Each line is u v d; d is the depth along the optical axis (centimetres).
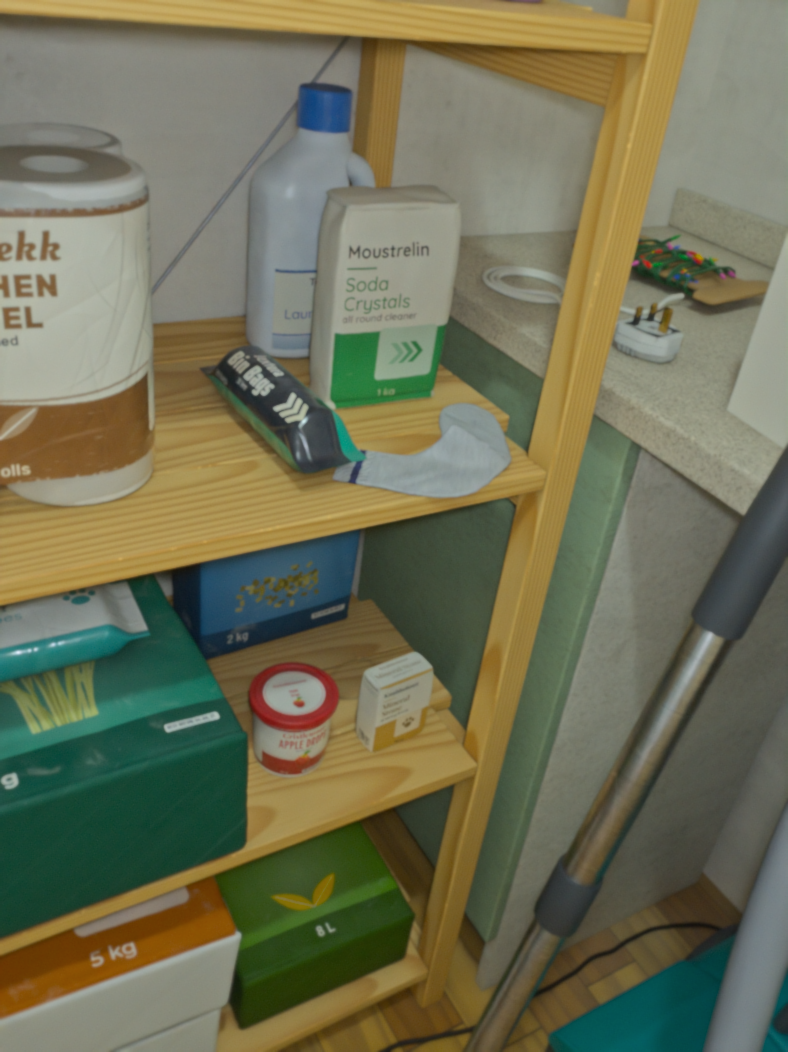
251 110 93.2
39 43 81.2
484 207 113.0
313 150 84.8
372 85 92.8
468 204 111.7
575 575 90.9
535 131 110.9
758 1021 67.7
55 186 55.6
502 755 100.9
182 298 100.0
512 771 107.5
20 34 80.1
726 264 115.6
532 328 89.0
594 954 134.5
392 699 96.2
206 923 96.3
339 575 112.1
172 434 78.2
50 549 63.1
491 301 94.1
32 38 80.7
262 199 85.7
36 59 81.7
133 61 85.6
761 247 116.7
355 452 73.9
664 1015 105.4
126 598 88.2
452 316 97.8
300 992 112.6
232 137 93.6
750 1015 67.6
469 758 100.4
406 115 101.7
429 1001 125.2
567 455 80.0
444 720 107.4
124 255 59.9
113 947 91.8
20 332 58.9
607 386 79.9
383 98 93.8
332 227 77.7
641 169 67.4
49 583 61.4
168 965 92.0
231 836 84.5
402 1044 120.7
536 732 101.8
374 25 52.6
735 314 99.5
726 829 143.3
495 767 101.5
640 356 85.1
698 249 120.0
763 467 69.9
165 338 94.7
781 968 66.7
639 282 105.2
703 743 121.3
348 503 72.3
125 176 59.2
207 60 88.7
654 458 83.8
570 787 109.4
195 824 81.2
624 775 73.7
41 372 60.8
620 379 80.9
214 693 82.4
